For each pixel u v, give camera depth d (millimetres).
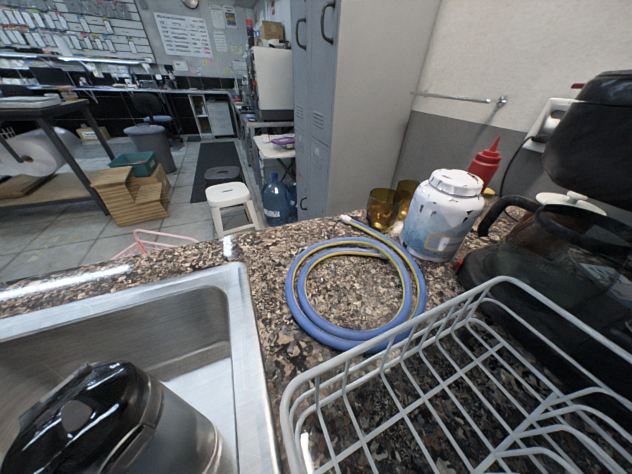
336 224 507
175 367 392
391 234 484
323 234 473
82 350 316
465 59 691
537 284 280
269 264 391
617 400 210
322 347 275
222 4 3670
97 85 3633
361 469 191
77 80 3513
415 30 743
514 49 575
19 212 1940
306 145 1155
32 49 2990
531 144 552
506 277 246
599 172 199
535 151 579
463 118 735
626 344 200
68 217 1911
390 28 708
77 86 3312
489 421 222
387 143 980
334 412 222
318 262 401
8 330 273
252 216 1596
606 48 442
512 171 636
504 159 649
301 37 923
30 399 308
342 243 433
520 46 563
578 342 256
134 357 364
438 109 813
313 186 1190
